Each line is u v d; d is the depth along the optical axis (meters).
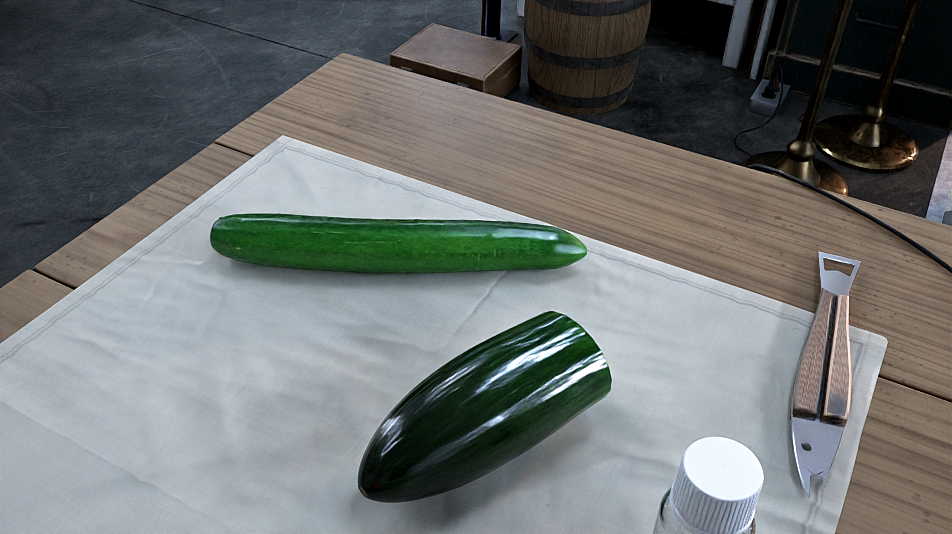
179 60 2.320
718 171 0.613
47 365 0.467
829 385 0.449
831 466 0.424
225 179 0.597
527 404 0.392
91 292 0.510
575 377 0.404
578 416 0.445
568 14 1.965
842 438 0.437
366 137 0.641
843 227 0.567
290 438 0.432
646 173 0.610
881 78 1.935
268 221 0.512
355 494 0.408
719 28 2.504
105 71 2.270
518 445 0.396
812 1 2.097
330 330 0.489
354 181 0.597
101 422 0.438
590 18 1.958
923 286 0.525
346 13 2.547
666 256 0.543
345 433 0.435
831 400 0.442
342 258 0.507
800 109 2.170
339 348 0.479
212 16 2.521
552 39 2.017
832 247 0.551
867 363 0.475
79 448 0.426
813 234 0.561
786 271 0.533
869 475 0.421
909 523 0.401
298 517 0.399
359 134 0.644
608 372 0.415
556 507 0.405
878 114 1.970
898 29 1.861
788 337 0.490
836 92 2.180
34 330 0.486
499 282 0.521
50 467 0.418
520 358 0.399
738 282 0.525
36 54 2.335
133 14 2.524
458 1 2.618
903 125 2.119
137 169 1.939
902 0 2.000
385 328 0.491
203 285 0.516
